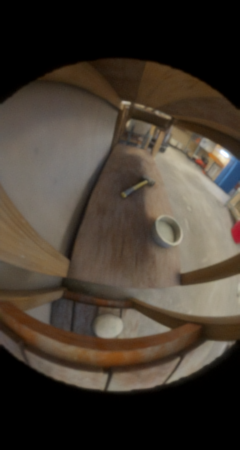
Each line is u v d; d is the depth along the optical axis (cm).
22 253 10.5
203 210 111.5
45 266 17.9
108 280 36.3
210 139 25.7
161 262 43.9
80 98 13.6
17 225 9.2
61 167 27.8
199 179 181.7
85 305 34.7
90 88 9.2
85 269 36.8
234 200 153.9
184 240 77.7
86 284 49.5
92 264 38.4
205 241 83.1
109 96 21.9
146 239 48.7
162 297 51.5
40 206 23.0
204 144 201.6
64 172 31.1
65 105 11.6
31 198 18.4
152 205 61.7
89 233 44.8
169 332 8.8
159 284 38.3
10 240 8.0
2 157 6.2
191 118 27.6
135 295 50.7
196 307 47.3
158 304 48.8
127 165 83.2
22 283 15.7
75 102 13.6
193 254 72.2
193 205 109.5
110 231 47.3
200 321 8.3
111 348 5.8
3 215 6.5
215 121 11.1
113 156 89.3
